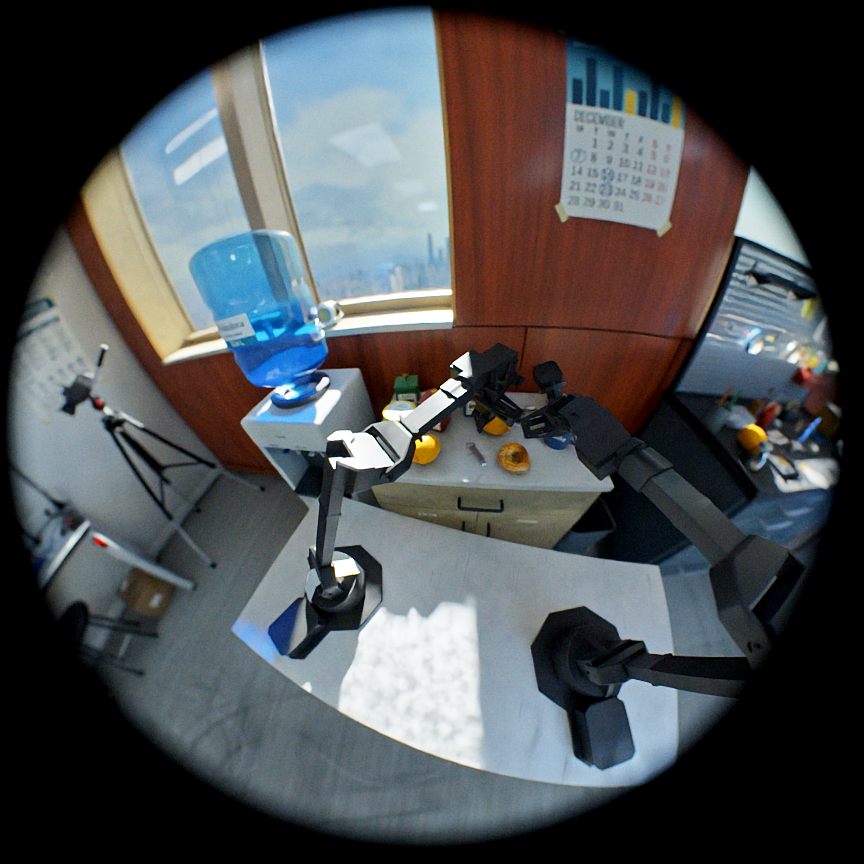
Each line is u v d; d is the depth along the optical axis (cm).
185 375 106.6
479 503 62.2
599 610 38.8
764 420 43.8
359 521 63.0
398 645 39.5
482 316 68.0
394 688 33.4
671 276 46.9
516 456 55.7
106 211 50.0
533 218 47.6
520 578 47.4
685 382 61.7
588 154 34.3
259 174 52.7
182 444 140.9
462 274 60.6
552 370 38.9
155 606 82.2
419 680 34.3
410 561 53.4
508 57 23.0
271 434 61.0
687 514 14.5
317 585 38.2
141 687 52.9
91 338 74.9
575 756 19.9
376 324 73.8
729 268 35.8
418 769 47.4
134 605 72.1
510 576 48.1
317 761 48.0
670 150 26.8
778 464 34.3
